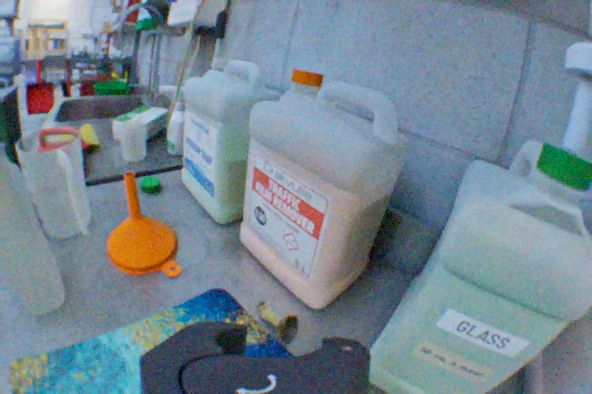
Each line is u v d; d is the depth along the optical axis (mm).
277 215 290
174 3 670
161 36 941
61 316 114
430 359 134
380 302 295
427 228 338
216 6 604
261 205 311
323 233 242
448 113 325
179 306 213
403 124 369
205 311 221
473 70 295
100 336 126
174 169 544
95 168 414
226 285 272
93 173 386
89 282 178
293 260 280
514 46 252
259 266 323
